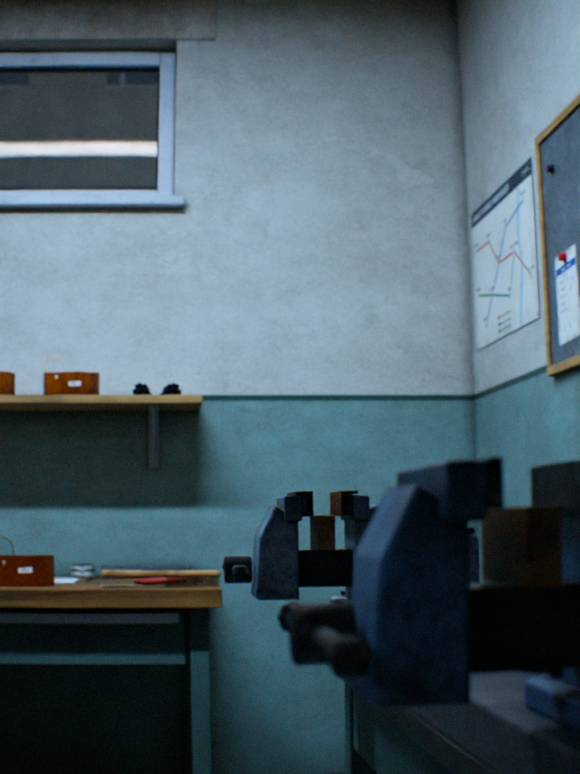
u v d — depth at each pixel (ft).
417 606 1.940
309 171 11.658
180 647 8.917
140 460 11.163
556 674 2.285
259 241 11.523
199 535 11.149
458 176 11.832
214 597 8.853
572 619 2.024
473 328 11.583
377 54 11.881
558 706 2.087
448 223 11.764
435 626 1.940
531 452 9.740
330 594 11.228
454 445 11.523
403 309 11.613
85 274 11.294
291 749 11.022
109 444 11.146
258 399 11.354
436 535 1.956
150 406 10.630
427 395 11.546
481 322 11.247
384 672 1.922
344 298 11.557
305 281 11.531
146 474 11.155
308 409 11.398
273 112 11.684
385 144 11.780
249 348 11.397
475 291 11.455
